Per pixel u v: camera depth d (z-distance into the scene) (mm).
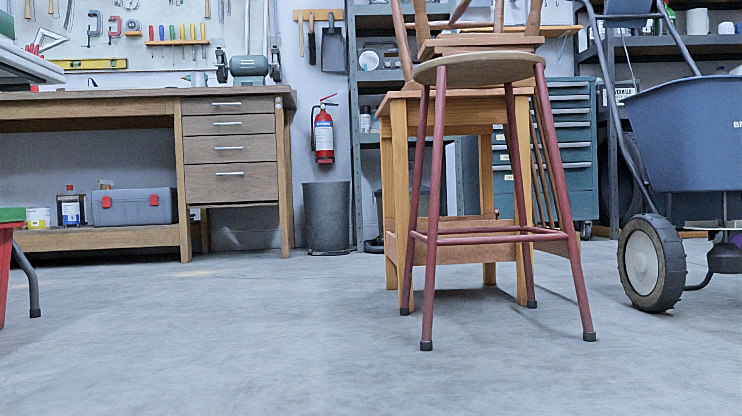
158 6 3561
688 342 1183
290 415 876
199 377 1080
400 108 1565
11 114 2939
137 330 1493
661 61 3768
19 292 2227
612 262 2404
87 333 1481
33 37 3517
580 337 1254
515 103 1586
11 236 1580
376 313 1584
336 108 3669
